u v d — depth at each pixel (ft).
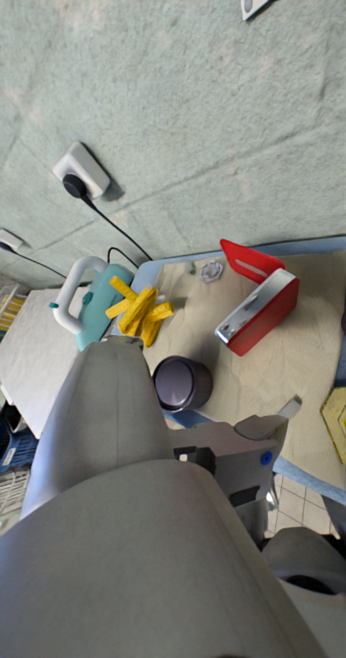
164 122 0.754
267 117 0.649
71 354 1.792
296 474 0.577
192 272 1.221
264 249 1.013
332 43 0.468
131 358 0.255
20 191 1.423
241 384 0.782
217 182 0.938
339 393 0.515
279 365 0.736
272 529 2.402
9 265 3.671
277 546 0.831
